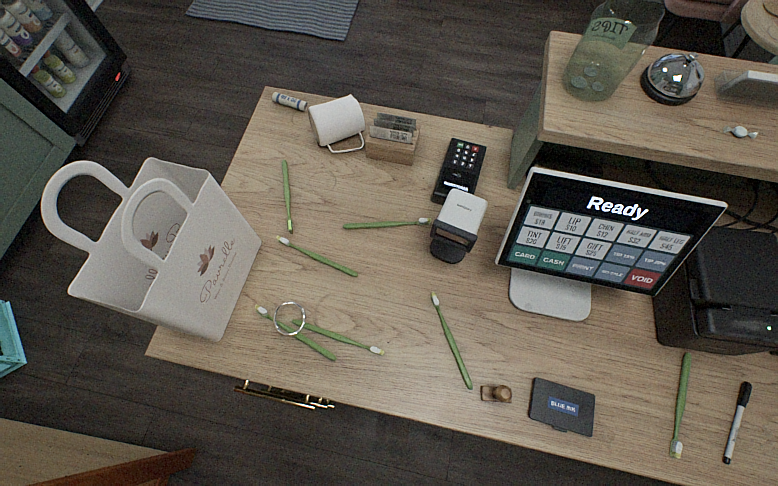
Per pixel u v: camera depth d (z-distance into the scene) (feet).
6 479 2.369
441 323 2.328
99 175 1.571
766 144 1.894
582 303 2.337
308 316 2.341
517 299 2.344
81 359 4.621
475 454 4.249
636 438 2.090
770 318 1.935
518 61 6.544
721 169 1.914
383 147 2.633
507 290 2.410
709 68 2.089
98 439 3.858
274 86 6.302
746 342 1.956
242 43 6.678
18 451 2.976
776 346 1.943
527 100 6.213
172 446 4.265
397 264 2.474
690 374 2.220
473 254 2.503
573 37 2.176
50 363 4.601
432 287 2.415
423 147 2.830
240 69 6.444
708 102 1.996
